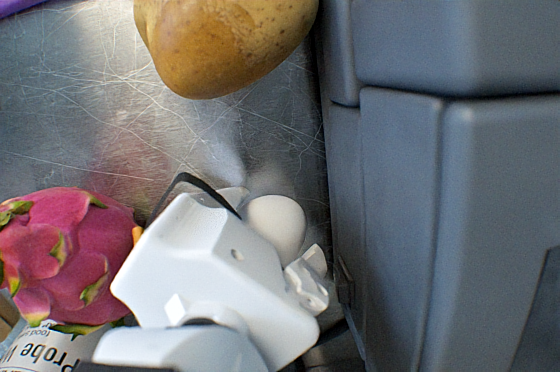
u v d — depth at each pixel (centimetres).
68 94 17.0
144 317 10.2
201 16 11.1
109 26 16.1
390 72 8.5
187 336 6.3
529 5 5.1
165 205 19.8
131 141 18.3
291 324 9.7
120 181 19.0
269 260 10.8
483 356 8.2
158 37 11.6
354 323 17.3
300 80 18.2
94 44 16.3
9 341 22.4
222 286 9.3
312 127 19.2
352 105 13.2
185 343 6.1
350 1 11.6
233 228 10.8
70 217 11.9
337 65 13.3
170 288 9.6
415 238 8.5
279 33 12.6
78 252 11.9
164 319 10.1
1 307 21.2
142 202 19.6
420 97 7.3
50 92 16.8
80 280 12.1
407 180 8.6
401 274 9.8
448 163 6.4
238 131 18.8
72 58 16.3
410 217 8.7
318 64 16.8
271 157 19.5
